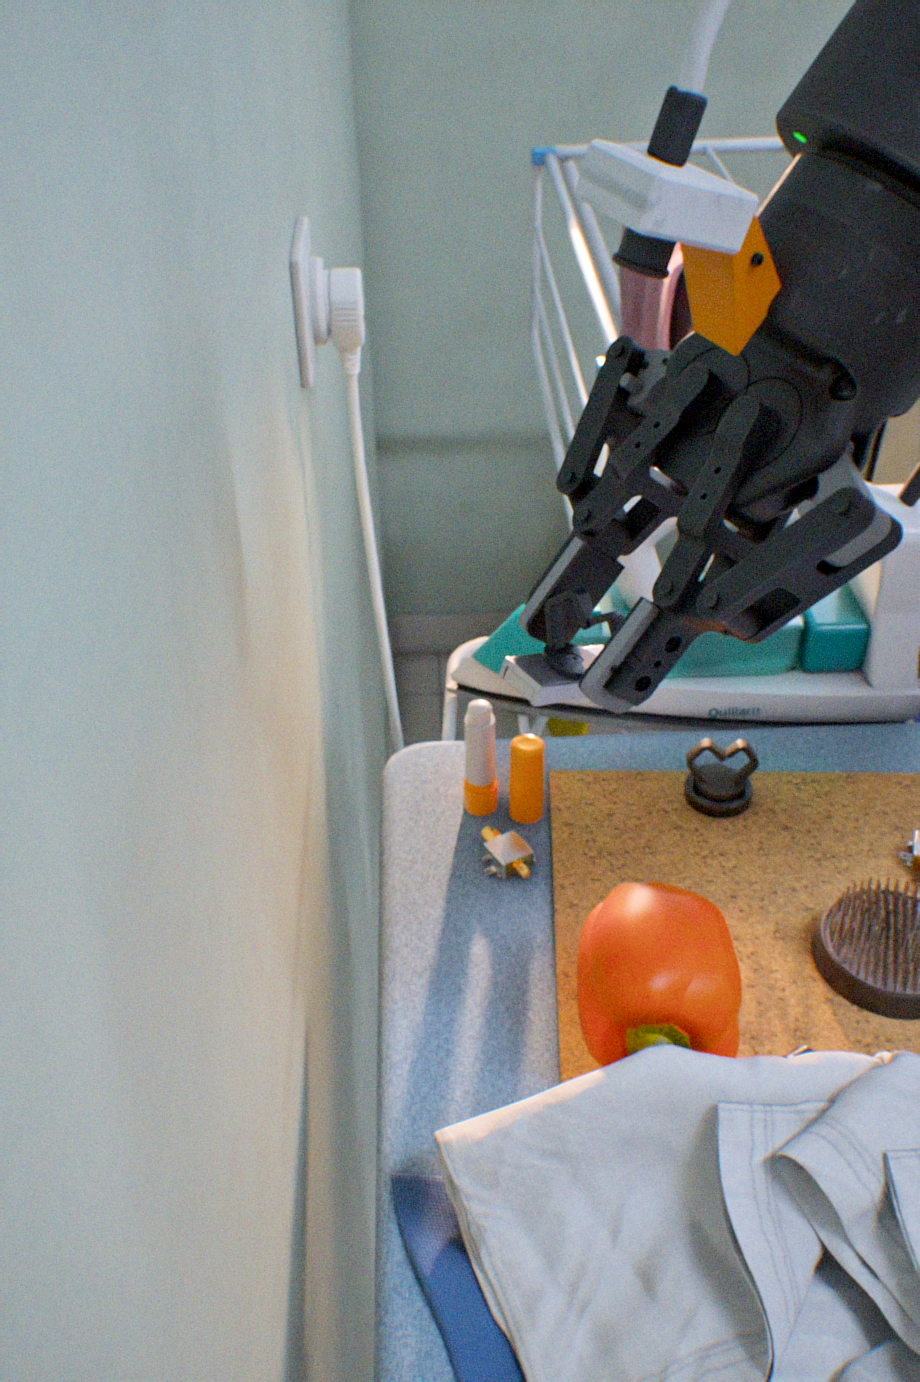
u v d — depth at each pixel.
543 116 1.823
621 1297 0.498
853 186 0.375
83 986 0.260
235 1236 0.432
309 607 0.793
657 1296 0.493
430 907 0.674
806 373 0.398
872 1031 0.604
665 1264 0.503
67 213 0.272
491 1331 0.498
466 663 0.830
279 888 0.587
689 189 0.342
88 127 0.293
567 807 0.729
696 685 0.801
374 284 1.955
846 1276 0.506
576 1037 0.604
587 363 2.043
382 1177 0.555
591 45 1.771
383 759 1.892
